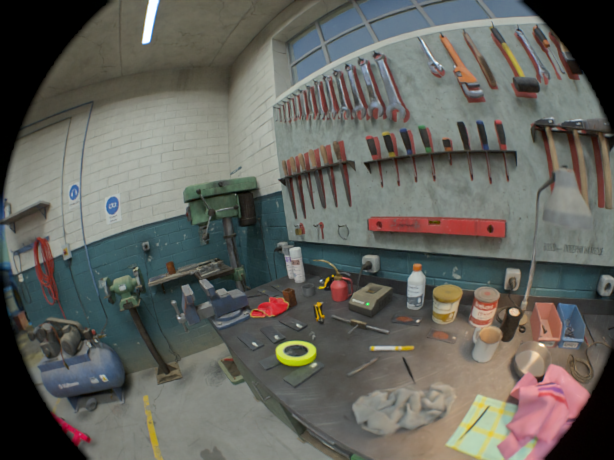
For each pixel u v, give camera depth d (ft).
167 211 5.045
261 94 4.281
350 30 2.397
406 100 1.970
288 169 3.984
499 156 1.337
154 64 2.908
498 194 1.486
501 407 0.498
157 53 2.461
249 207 5.013
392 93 1.948
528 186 1.122
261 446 2.289
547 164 0.806
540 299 1.117
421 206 2.312
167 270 5.114
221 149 6.091
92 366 1.623
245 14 2.501
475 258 1.962
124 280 3.482
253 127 4.842
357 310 2.607
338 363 1.747
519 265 1.435
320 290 3.540
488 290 1.631
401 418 0.871
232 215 4.710
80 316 2.302
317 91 2.807
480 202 1.700
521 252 1.341
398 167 2.403
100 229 3.253
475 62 0.974
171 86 4.070
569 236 0.695
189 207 4.009
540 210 1.042
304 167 3.484
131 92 2.935
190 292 2.313
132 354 3.706
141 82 3.067
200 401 3.391
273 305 2.908
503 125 1.137
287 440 2.533
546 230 1.002
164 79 3.734
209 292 2.452
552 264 0.989
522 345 0.838
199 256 5.908
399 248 2.685
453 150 1.781
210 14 1.944
